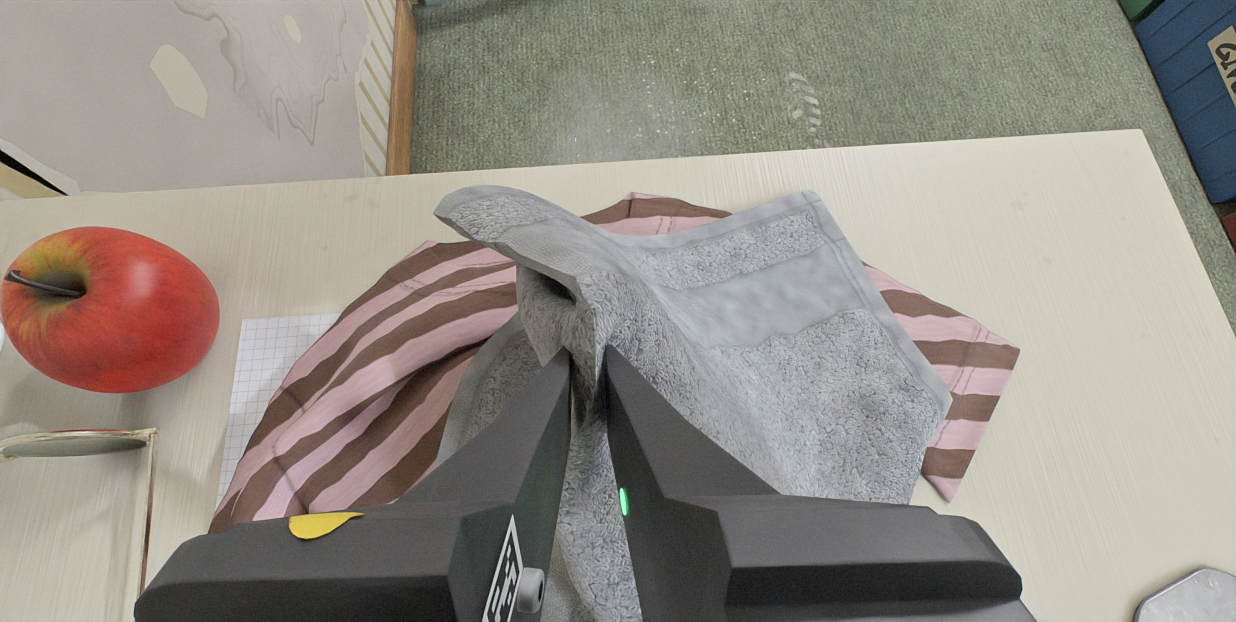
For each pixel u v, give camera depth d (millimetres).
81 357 194
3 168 371
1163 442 236
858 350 239
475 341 221
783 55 1302
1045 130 1237
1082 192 275
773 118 1246
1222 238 1152
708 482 75
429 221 269
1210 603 214
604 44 1312
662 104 1257
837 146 1223
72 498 228
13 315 192
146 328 203
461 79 1279
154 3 516
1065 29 1328
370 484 215
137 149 484
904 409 222
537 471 85
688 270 247
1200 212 1172
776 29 1327
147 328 203
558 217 159
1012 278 260
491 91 1268
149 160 497
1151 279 260
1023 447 235
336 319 252
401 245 265
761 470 170
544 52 1304
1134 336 251
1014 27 1330
